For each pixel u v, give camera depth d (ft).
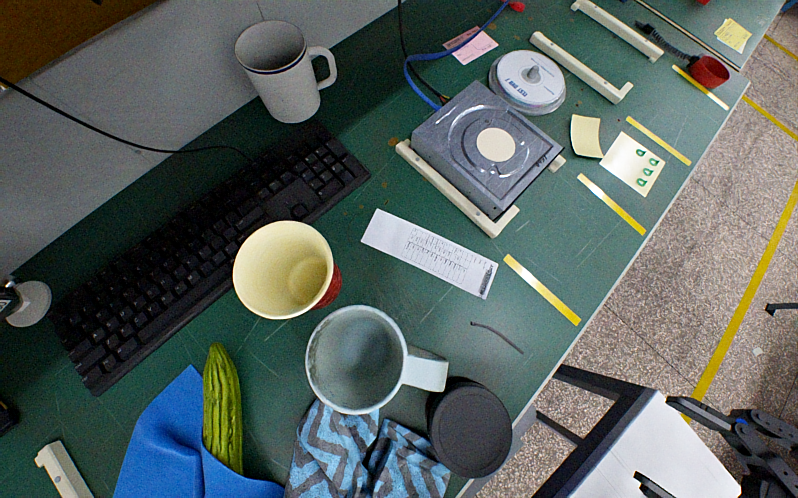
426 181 1.197
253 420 0.911
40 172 0.867
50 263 1.022
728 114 1.409
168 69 0.943
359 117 1.277
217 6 0.914
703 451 0.997
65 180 0.941
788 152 4.619
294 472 0.805
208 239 1.013
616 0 1.625
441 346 1.008
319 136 1.159
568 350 1.030
